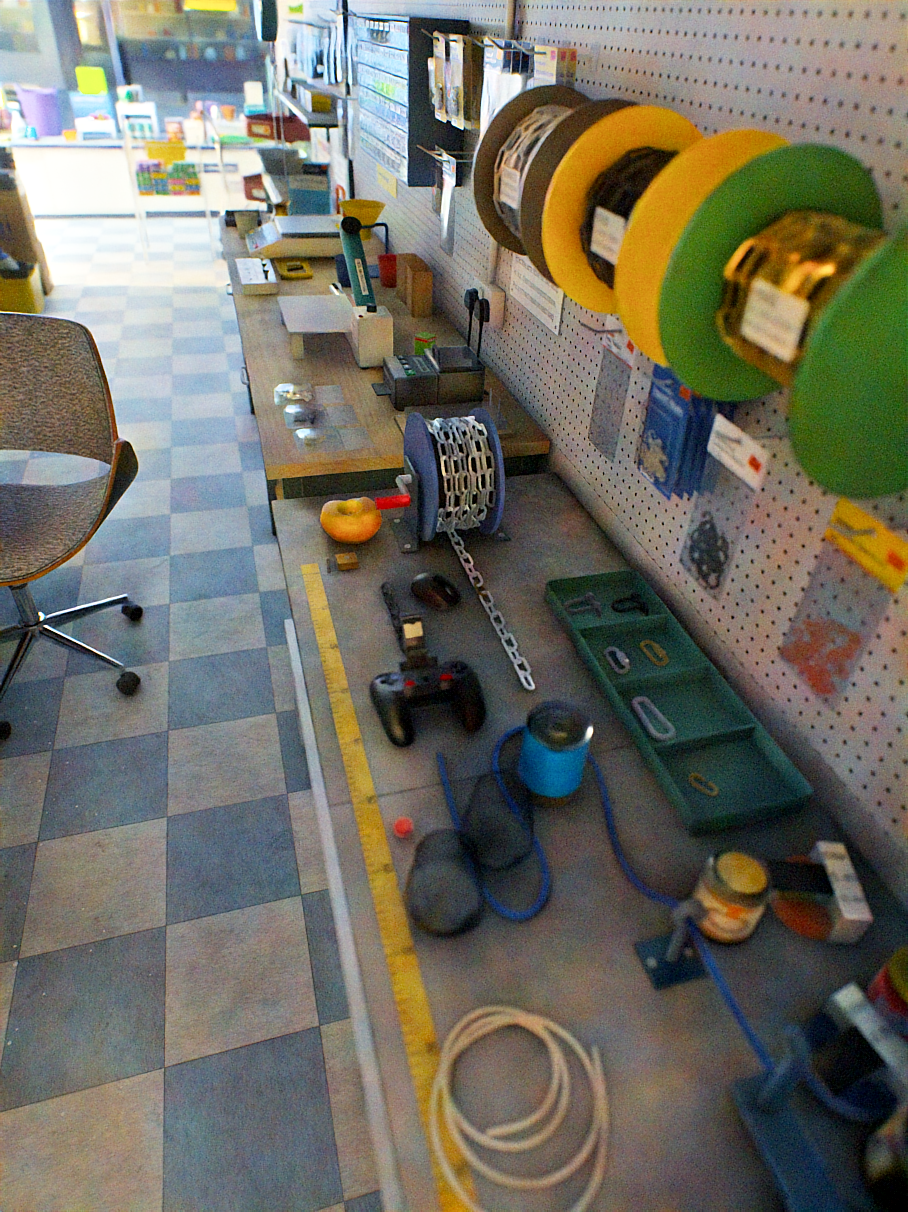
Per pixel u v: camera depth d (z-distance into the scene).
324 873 1.809
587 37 1.288
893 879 0.883
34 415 2.096
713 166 0.735
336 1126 1.402
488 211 1.186
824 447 0.593
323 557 1.365
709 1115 0.692
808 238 0.655
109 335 4.599
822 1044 0.721
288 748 2.109
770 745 1.018
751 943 0.824
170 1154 1.356
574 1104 0.694
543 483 1.618
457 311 2.209
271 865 1.820
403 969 0.783
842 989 0.788
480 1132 0.673
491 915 0.836
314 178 3.544
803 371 0.543
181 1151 1.361
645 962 0.796
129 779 2.001
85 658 2.358
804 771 1.008
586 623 1.241
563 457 1.624
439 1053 0.721
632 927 0.832
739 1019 0.680
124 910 1.714
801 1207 0.605
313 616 1.229
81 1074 1.450
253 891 1.765
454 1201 0.632
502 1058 0.722
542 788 0.929
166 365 4.264
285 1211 1.300
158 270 5.740
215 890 1.762
